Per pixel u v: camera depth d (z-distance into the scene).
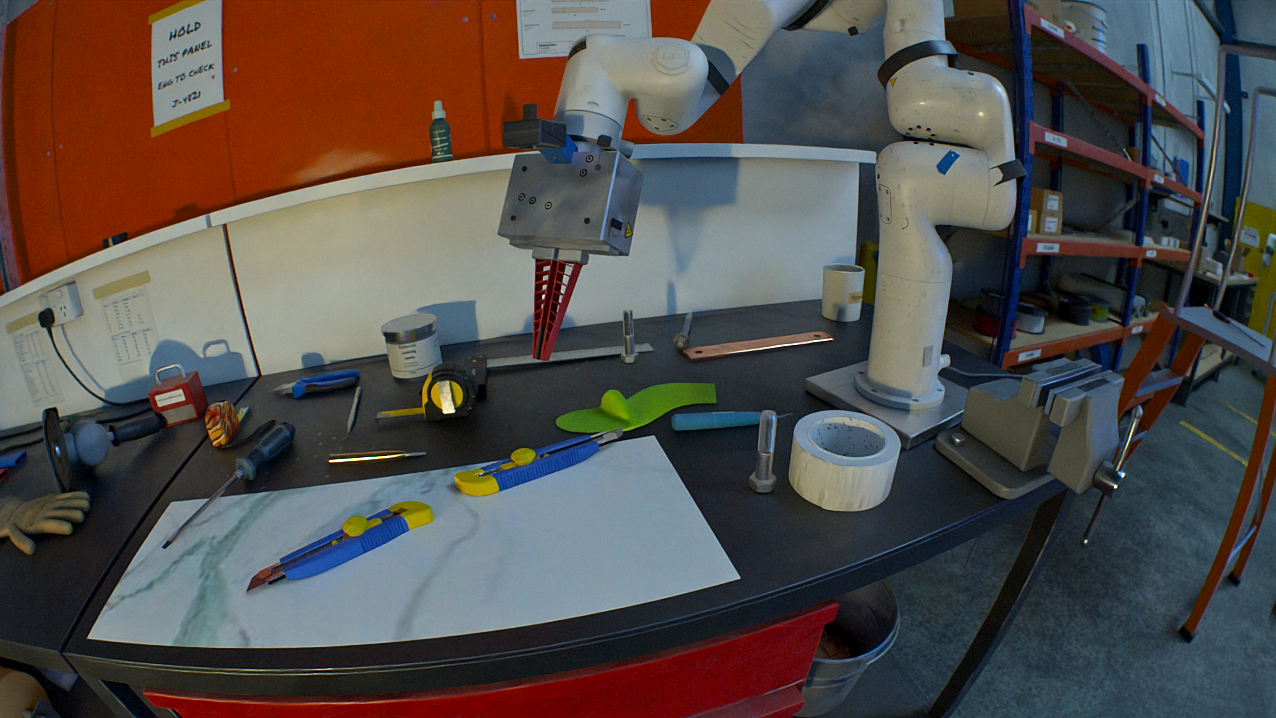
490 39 0.930
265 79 0.828
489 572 0.402
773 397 0.665
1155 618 0.953
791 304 1.044
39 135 0.632
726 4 0.481
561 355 0.822
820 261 1.040
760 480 0.483
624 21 0.974
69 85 0.622
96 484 0.496
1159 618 0.945
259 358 0.838
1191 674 0.707
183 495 0.491
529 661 0.337
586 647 0.344
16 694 0.459
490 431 0.623
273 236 0.764
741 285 1.019
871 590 0.918
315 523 0.456
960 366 0.720
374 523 0.433
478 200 0.839
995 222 0.465
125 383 0.762
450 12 0.883
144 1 0.624
